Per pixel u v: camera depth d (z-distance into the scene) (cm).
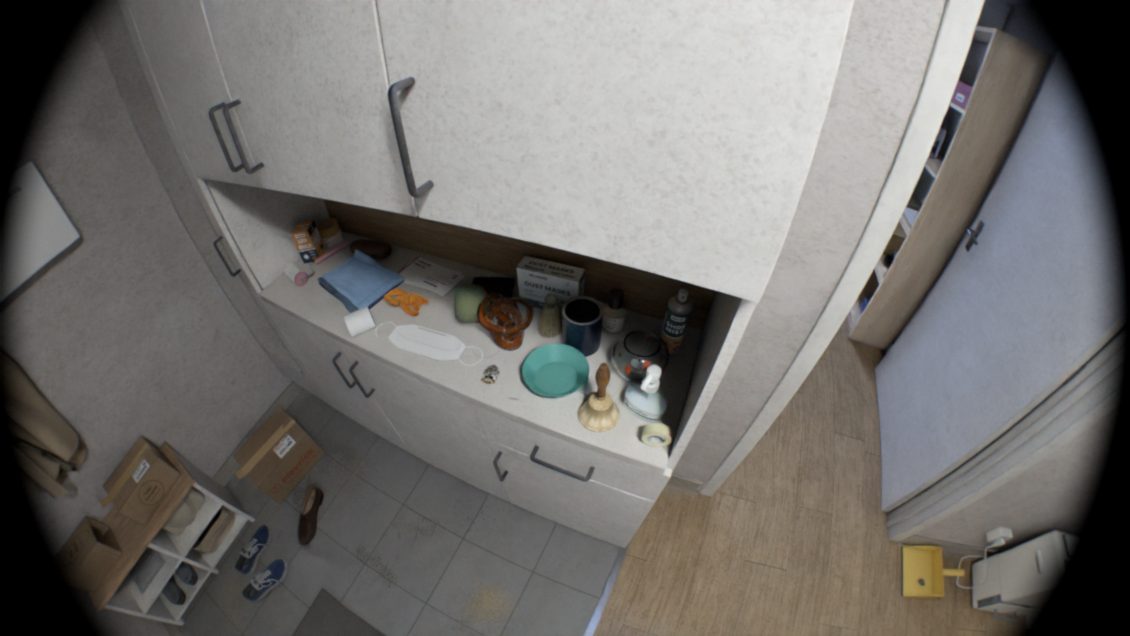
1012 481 73.4
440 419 98.0
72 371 72.1
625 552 132.8
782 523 135.2
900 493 122.0
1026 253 79.9
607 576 126.6
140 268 92.5
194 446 124.6
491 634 110.8
